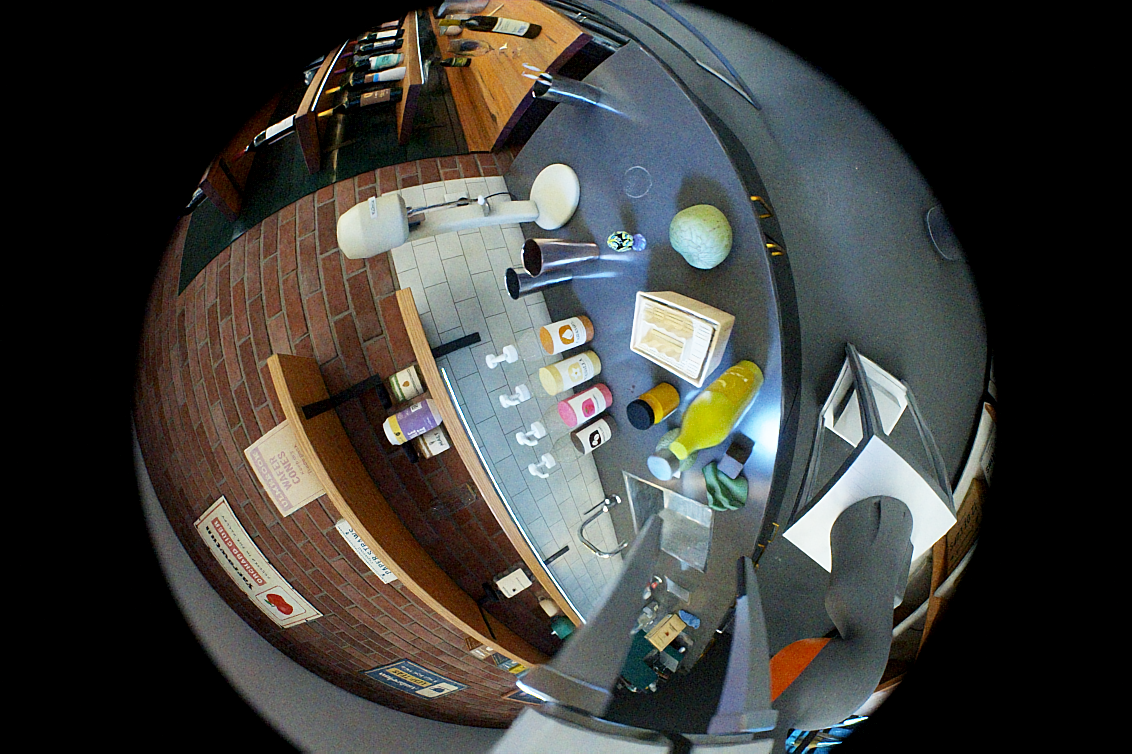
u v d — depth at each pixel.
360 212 0.261
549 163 0.460
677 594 0.932
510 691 1.031
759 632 0.068
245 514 0.302
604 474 1.012
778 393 0.337
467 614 0.624
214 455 0.222
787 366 0.477
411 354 0.625
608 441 0.879
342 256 0.442
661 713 1.255
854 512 0.241
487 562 0.844
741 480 0.454
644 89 0.166
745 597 0.093
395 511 0.647
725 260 0.314
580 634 0.069
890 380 0.369
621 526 1.099
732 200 0.239
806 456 0.931
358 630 0.531
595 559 1.153
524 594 0.962
